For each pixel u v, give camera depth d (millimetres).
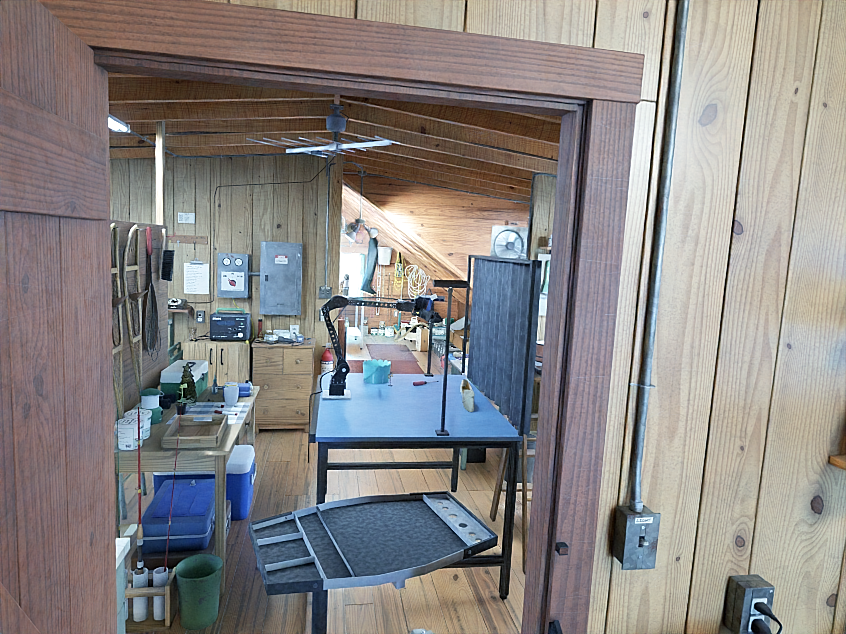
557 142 3357
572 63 961
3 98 550
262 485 3963
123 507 3381
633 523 1064
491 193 6176
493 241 6691
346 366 3189
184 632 2456
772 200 1082
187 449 2596
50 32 687
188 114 3417
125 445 2542
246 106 3468
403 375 3844
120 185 4920
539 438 1154
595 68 969
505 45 938
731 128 1048
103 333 961
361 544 1898
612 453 1093
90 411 848
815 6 1045
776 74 1049
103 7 830
